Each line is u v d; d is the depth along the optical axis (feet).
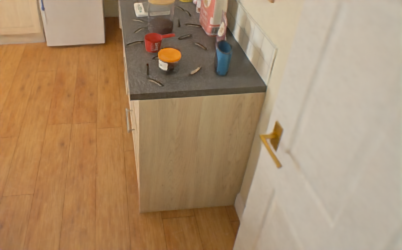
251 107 5.041
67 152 7.585
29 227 6.140
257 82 4.885
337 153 2.703
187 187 6.008
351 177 2.581
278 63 4.488
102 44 11.501
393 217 2.196
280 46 4.409
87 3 10.467
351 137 2.533
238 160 5.701
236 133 5.329
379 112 2.258
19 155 7.540
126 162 7.321
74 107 8.845
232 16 6.030
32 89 9.514
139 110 4.901
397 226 2.170
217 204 6.372
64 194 6.694
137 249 5.776
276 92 4.590
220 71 5.001
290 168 3.421
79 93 9.324
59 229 6.097
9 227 6.147
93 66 10.408
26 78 9.955
